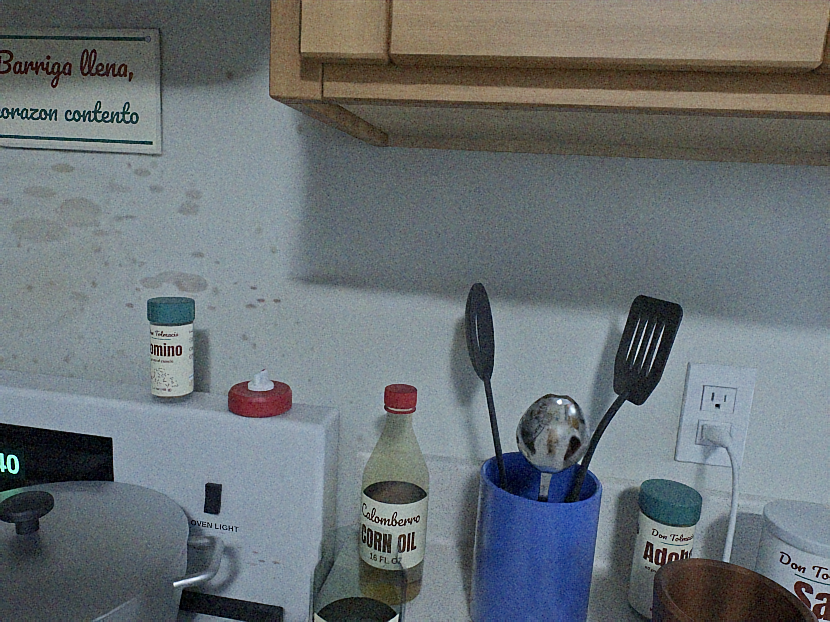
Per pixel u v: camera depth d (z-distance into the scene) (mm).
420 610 585
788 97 333
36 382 656
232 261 716
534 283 660
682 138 541
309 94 377
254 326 725
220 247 716
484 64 348
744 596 462
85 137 714
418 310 687
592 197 635
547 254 653
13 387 638
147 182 718
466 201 658
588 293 652
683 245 627
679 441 657
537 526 505
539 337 669
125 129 703
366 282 692
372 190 673
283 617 621
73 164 730
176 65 688
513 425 691
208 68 682
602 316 653
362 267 690
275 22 373
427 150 656
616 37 324
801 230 606
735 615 466
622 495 661
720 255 623
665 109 345
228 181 700
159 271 734
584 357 664
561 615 521
